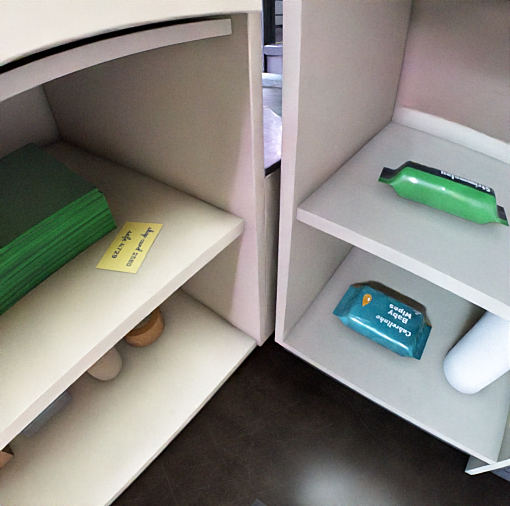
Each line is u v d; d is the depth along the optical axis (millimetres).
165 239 370
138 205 427
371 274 734
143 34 170
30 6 86
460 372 482
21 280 297
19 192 349
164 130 382
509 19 329
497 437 420
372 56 370
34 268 307
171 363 582
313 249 508
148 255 350
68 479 403
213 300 632
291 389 653
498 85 415
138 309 297
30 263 300
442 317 629
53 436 458
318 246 526
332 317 650
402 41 458
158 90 338
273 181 371
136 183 474
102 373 517
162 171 450
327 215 362
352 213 364
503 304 255
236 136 310
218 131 322
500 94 423
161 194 444
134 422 492
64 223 321
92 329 277
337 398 630
